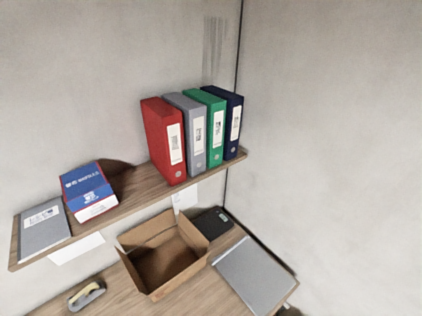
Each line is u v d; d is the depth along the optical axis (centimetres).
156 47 54.3
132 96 57.9
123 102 57.1
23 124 42.5
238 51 73.6
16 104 39.7
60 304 74.8
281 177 82.5
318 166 66.2
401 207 48.3
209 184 109.8
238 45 72.1
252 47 68.0
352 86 47.8
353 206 60.2
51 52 39.2
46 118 45.2
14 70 36.7
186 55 61.8
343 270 72.1
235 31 68.0
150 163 72.9
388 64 39.8
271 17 57.3
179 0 50.4
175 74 63.2
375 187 52.4
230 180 115.1
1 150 42.0
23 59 36.8
